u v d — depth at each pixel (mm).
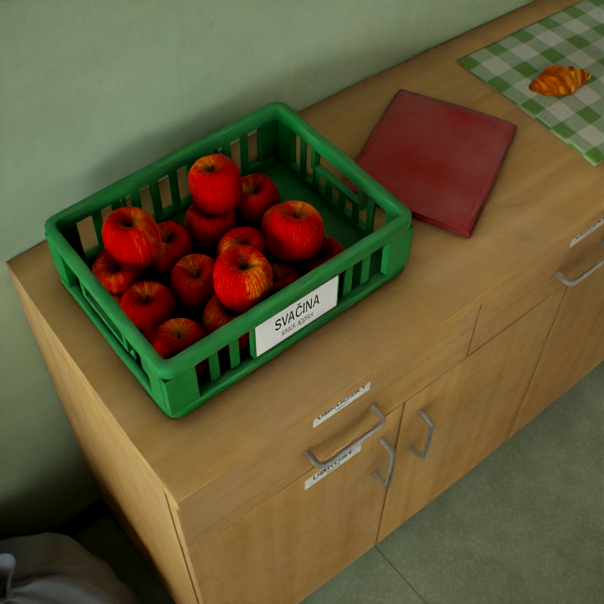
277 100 1391
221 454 1042
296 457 1189
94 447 1420
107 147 1210
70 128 1141
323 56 1395
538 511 1937
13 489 1587
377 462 1435
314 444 1201
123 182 1152
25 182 1147
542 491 1969
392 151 1365
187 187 1319
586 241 1427
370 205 1196
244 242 1151
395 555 1857
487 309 1314
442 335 1257
